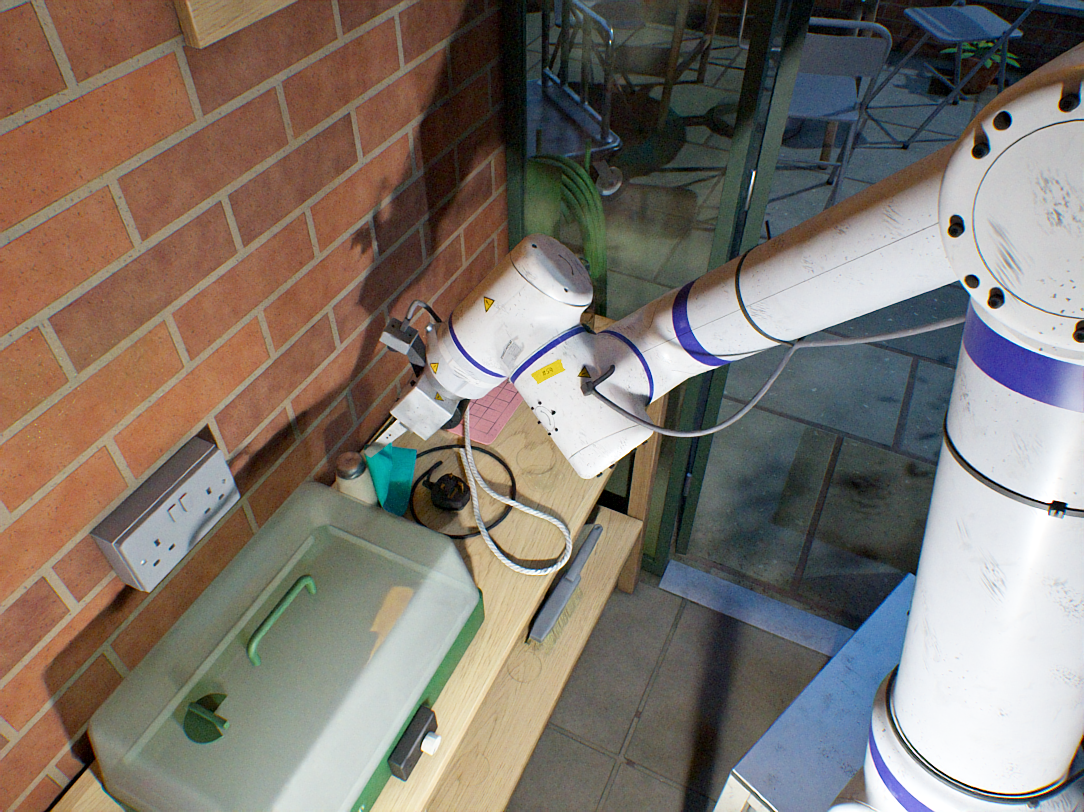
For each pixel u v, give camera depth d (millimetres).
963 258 395
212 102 776
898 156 3516
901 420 2388
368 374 1203
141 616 916
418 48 1056
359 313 1128
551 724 1734
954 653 548
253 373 960
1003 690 535
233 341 911
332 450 1178
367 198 1058
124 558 814
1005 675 527
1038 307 379
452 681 978
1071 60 332
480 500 1174
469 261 1391
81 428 758
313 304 1025
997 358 428
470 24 1153
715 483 2209
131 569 828
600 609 1598
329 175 972
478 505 1168
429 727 899
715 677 1809
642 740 1708
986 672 535
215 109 782
